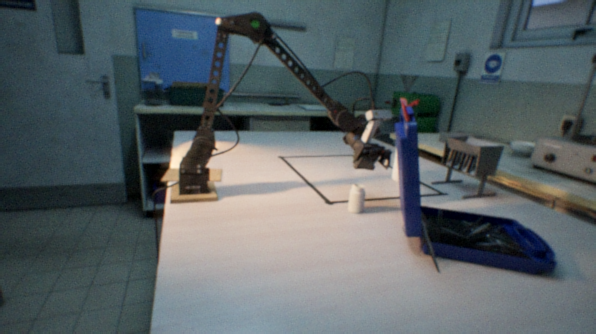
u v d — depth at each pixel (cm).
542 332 56.1
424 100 250.2
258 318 54.9
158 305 56.3
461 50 239.4
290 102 319.3
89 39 237.1
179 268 66.9
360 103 326.1
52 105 242.2
